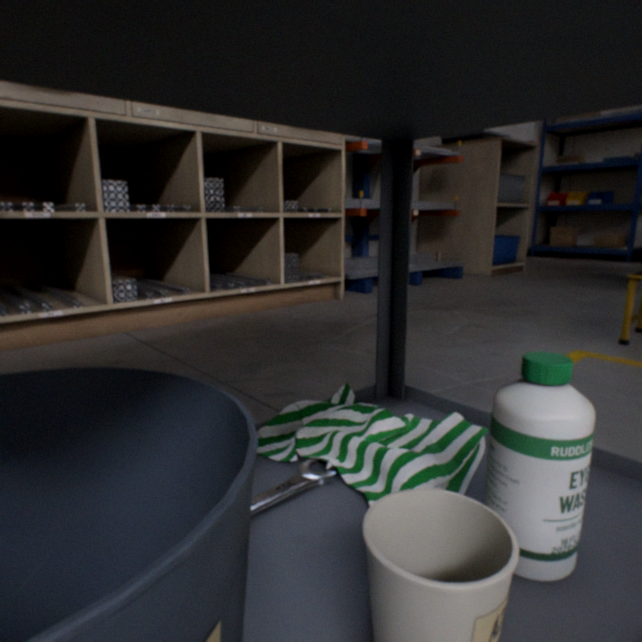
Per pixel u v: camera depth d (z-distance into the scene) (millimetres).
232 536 152
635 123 4375
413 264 3044
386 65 323
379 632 264
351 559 383
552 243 4793
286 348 1486
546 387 345
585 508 449
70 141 1652
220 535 142
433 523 307
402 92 393
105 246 1567
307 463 518
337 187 2245
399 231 673
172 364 1327
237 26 256
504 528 270
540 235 5059
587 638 310
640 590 350
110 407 273
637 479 489
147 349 1479
